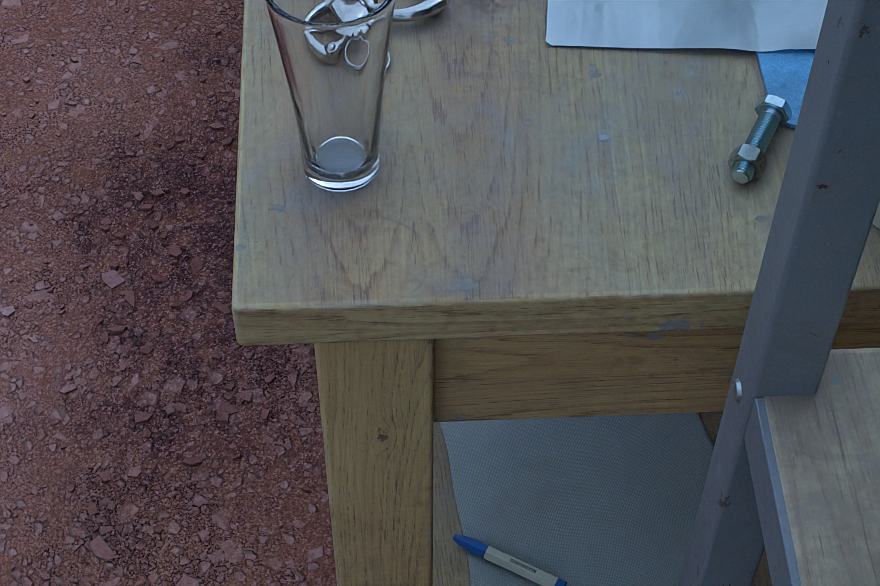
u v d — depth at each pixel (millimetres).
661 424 1621
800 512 713
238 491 1816
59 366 1919
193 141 2146
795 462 729
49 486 1819
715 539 857
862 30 571
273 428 1868
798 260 673
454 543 1538
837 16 586
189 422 1872
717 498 835
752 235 896
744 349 760
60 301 1980
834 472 726
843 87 593
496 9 1008
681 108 956
